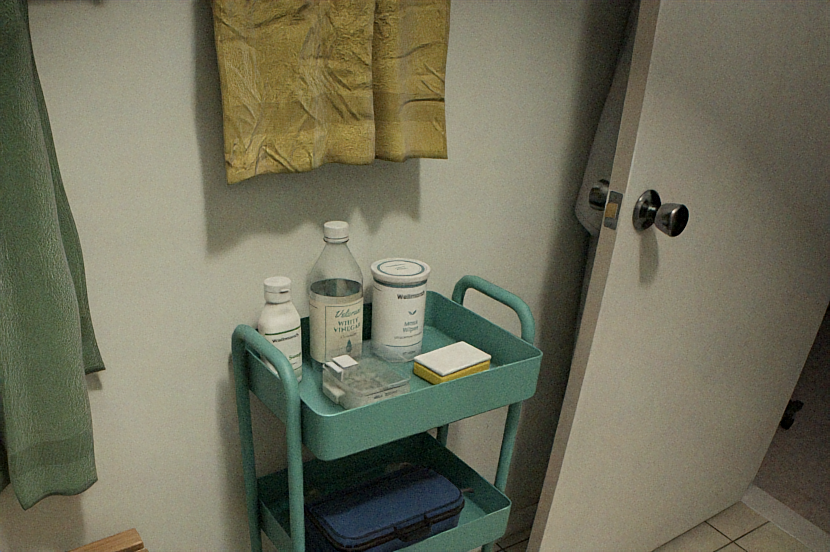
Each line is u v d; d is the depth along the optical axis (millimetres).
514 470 1694
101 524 1202
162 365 1075
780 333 1464
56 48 739
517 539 1841
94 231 900
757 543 1807
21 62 657
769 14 866
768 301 1350
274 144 864
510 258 1277
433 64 885
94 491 1155
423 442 1403
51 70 752
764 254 1237
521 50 1014
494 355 1113
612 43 1076
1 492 1070
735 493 1877
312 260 1087
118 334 1009
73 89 777
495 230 1219
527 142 1131
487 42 981
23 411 901
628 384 1247
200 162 909
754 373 1506
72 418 935
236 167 842
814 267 1377
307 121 853
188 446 1193
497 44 990
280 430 1269
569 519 1430
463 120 1051
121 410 1088
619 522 1568
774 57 926
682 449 1525
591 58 1078
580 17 1018
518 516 1812
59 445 954
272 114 840
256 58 788
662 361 1263
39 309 833
